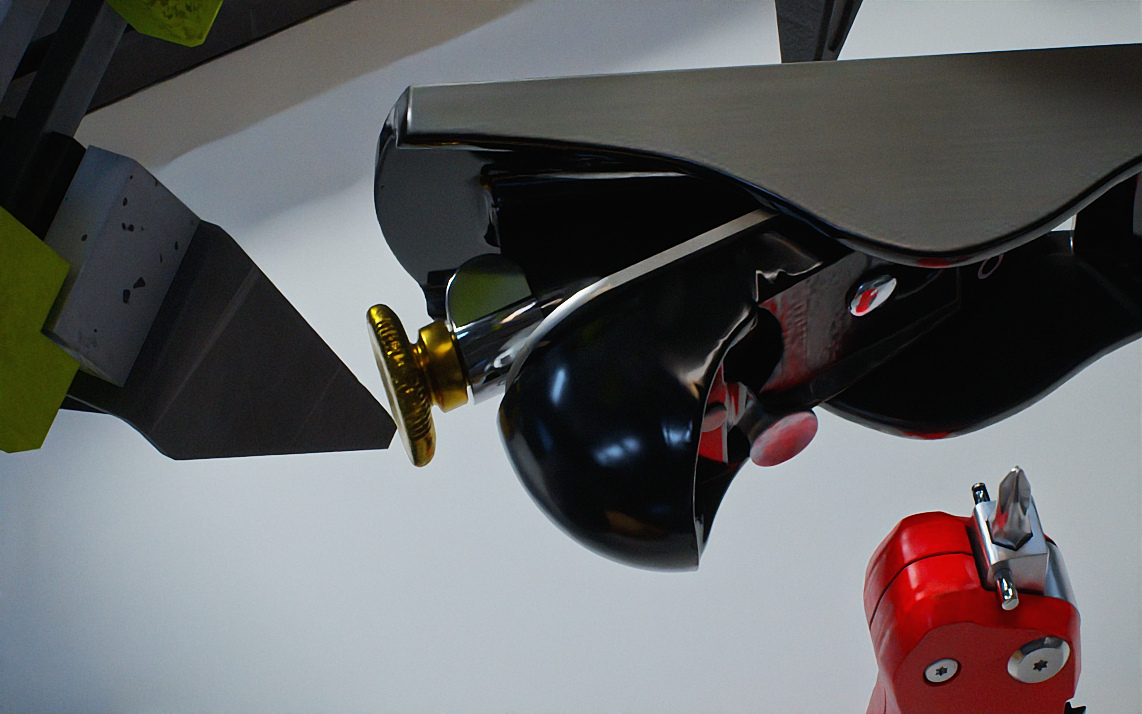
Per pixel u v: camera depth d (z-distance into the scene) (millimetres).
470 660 585
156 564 601
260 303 392
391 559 601
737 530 603
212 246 380
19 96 662
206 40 680
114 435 621
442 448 617
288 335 400
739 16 690
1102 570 594
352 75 682
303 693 582
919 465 611
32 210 380
